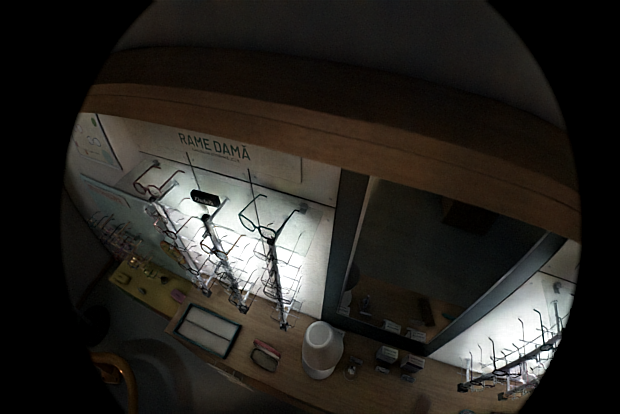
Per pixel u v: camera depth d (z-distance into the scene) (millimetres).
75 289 1950
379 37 416
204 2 456
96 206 1565
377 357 1225
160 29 524
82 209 1792
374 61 448
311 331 1007
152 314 2099
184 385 1755
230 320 1318
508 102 406
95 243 2154
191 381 1781
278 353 1173
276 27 459
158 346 1923
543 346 651
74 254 1907
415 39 398
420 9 363
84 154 1100
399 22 388
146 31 535
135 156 942
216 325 1315
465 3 328
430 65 418
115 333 1932
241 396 1754
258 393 1780
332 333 986
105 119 844
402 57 426
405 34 398
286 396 1299
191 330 1282
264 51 501
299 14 430
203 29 501
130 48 583
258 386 1491
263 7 438
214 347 1237
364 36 423
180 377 1789
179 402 1668
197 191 730
